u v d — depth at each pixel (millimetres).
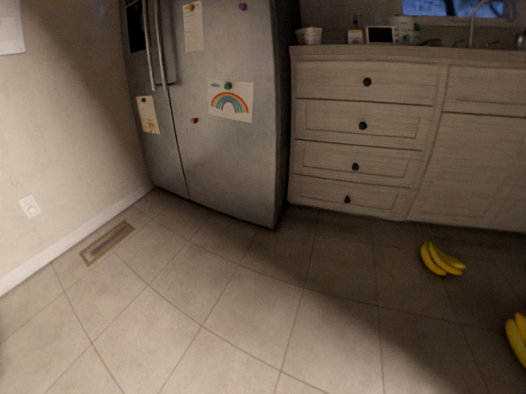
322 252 701
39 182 634
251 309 506
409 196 620
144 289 578
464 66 399
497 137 374
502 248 384
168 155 1013
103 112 957
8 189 508
